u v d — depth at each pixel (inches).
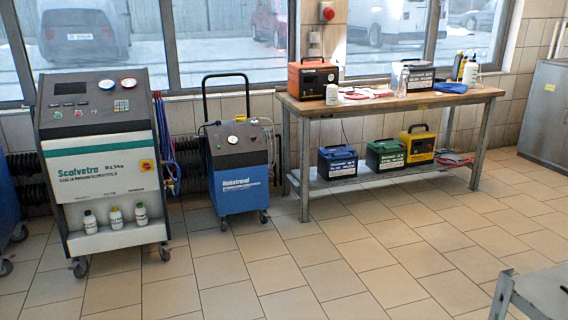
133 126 78.68
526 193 122.09
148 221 88.71
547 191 123.24
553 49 148.39
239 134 98.52
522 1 136.96
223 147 95.93
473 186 123.17
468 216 109.61
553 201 117.31
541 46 146.05
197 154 118.87
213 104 114.80
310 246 96.90
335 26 117.85
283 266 89.81
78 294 81.68
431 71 108.66
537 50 146.08
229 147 96.27
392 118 136.63
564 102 129.83
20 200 101.55
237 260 91.91
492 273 87.23
